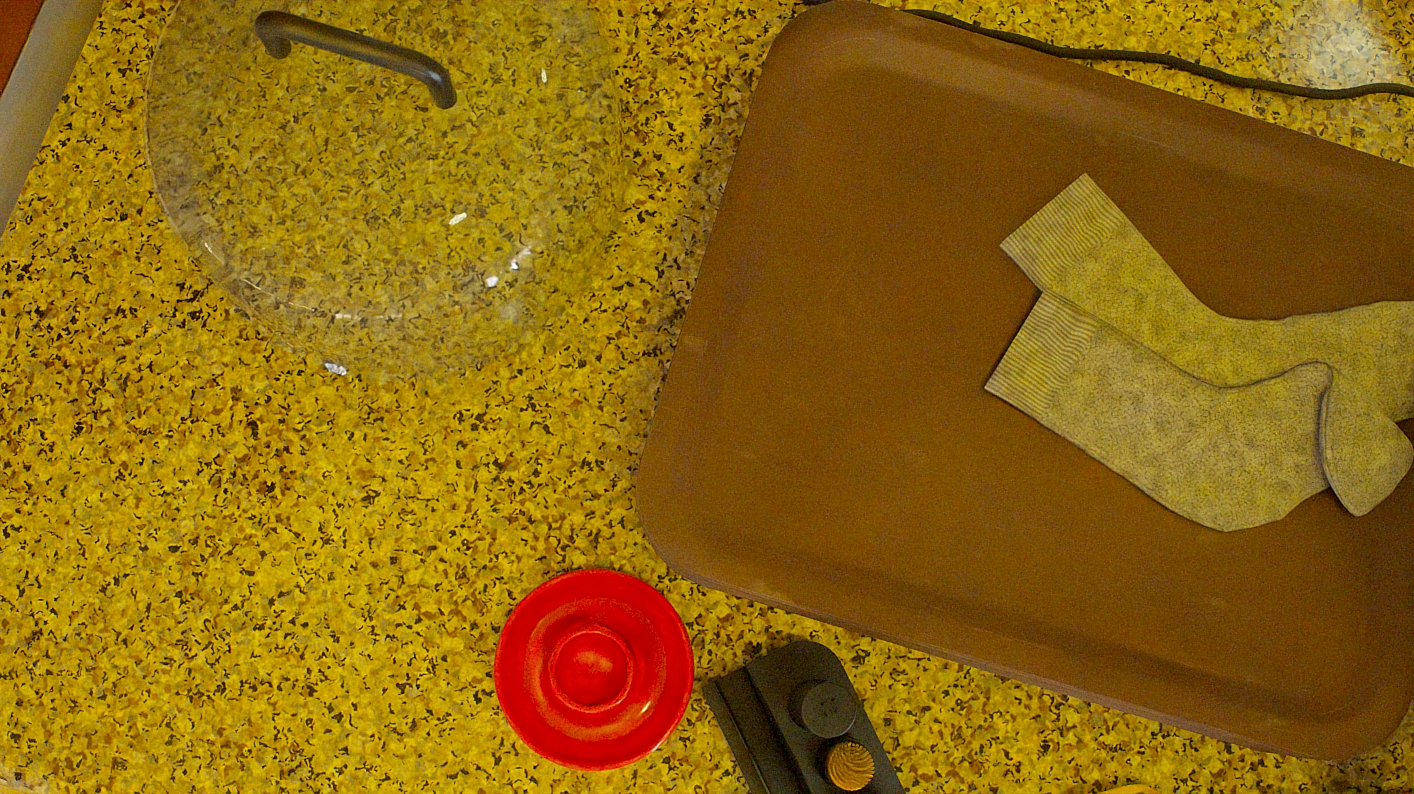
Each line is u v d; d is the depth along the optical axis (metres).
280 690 0.895
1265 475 0.841
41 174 0.959
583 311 0.945
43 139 0.964
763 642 0.905
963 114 0.893
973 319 0.867
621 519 0.919
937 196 0.882
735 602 0.910
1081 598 0.835
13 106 0.937
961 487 0.847
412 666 0.899
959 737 0.895
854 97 0.894
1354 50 0.990
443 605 0.907
